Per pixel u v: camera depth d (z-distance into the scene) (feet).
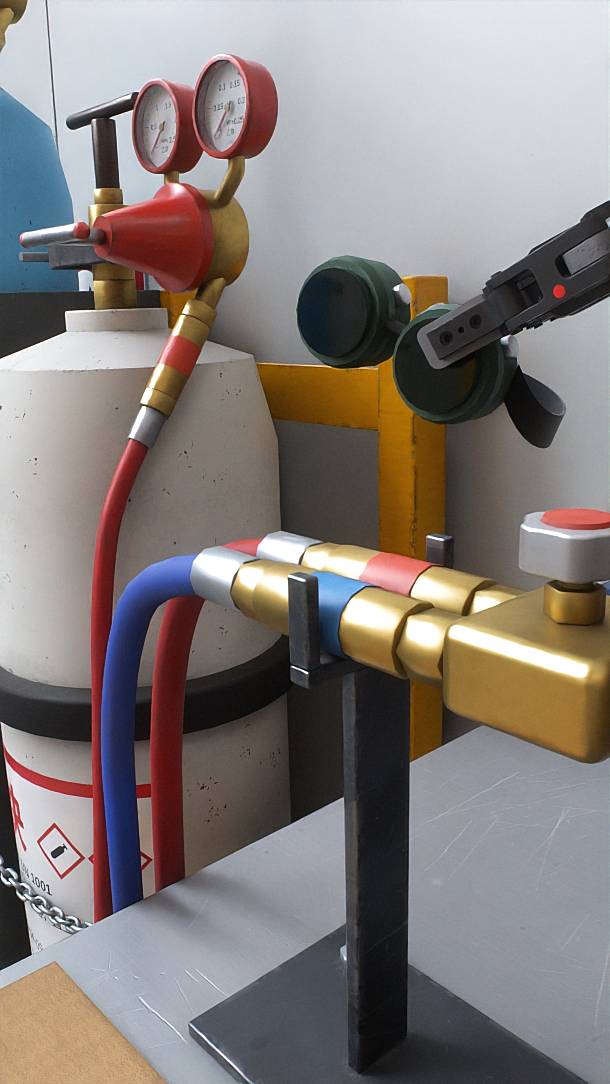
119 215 1.847
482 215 2.208
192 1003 1.091
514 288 1.284
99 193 2.225
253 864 1.366
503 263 2.191
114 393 2.028
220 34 2.795
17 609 2.187
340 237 2.581
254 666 2.292
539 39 2.001
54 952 1.184
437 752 1.693
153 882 2.308
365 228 2.503
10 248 2.706
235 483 2.179
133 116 2.077
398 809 0.915
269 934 1.211
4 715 2.235
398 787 0.908
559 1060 0.989
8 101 2.745
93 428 2.026
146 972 1.145
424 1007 1.048
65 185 2.920
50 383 2.037
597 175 1.964
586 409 2.099
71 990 1.095
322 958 1.135
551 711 0.624
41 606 2.143
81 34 3.381
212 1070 0.991
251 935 1.210
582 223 1.171
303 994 1.075
